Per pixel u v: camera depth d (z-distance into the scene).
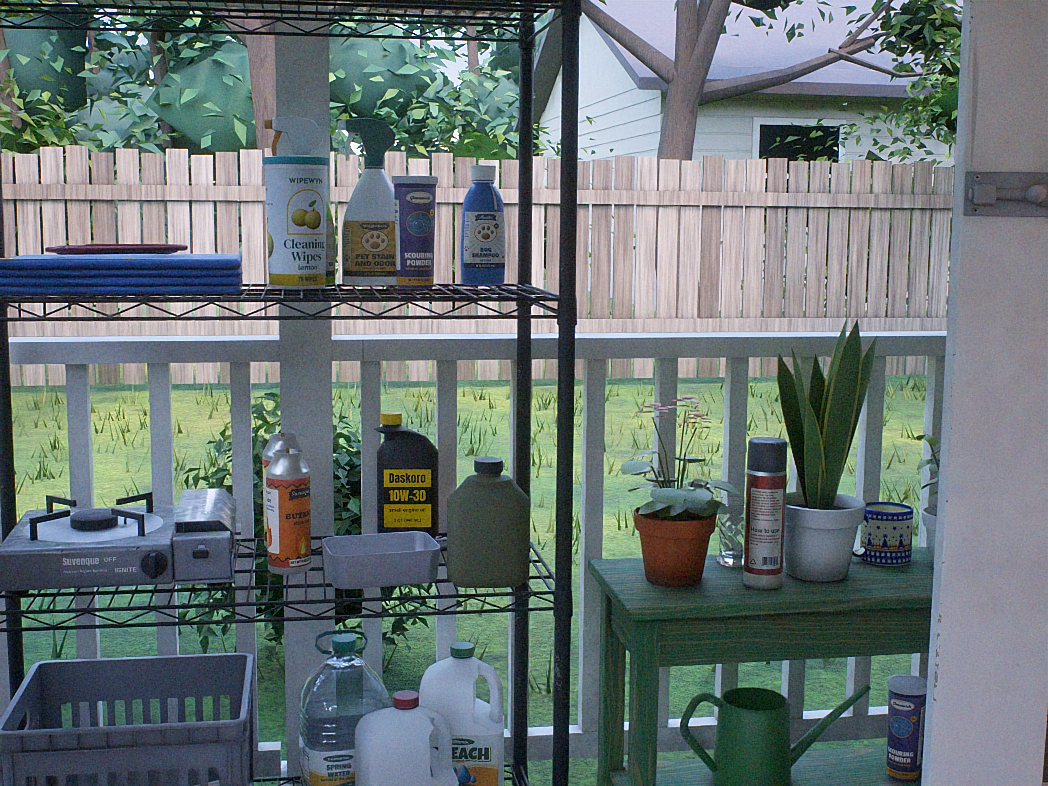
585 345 2.328
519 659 2.335
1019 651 0.988
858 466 2.506
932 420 2.492
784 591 2.158
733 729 2.239
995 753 1.000
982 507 0.975
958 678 0.994
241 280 2.081
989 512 0.975
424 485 2.194
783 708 2.241
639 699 2.103
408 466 2.189
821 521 2.178
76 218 7.998
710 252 8.703
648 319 8.672
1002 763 1.001
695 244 8.678
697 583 2.194
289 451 2.019
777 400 8.037
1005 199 0.936
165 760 1.912
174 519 2.060
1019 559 0.979
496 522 1.930
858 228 8.854
